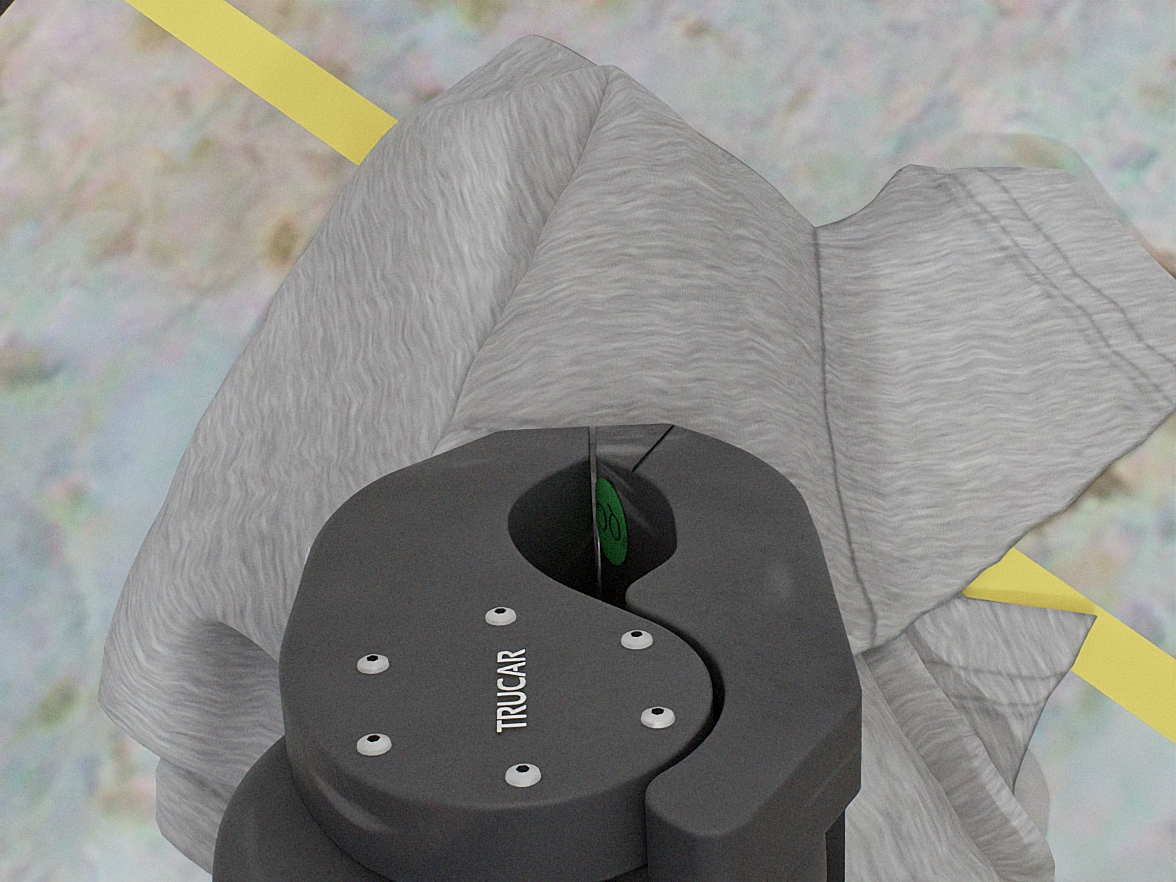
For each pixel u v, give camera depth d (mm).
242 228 407
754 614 220
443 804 188
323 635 220
